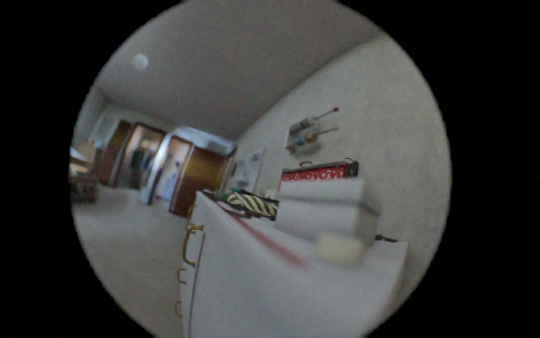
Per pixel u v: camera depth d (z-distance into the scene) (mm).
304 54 1010
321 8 435
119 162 2581
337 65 875
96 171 2073
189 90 1941
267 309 64
